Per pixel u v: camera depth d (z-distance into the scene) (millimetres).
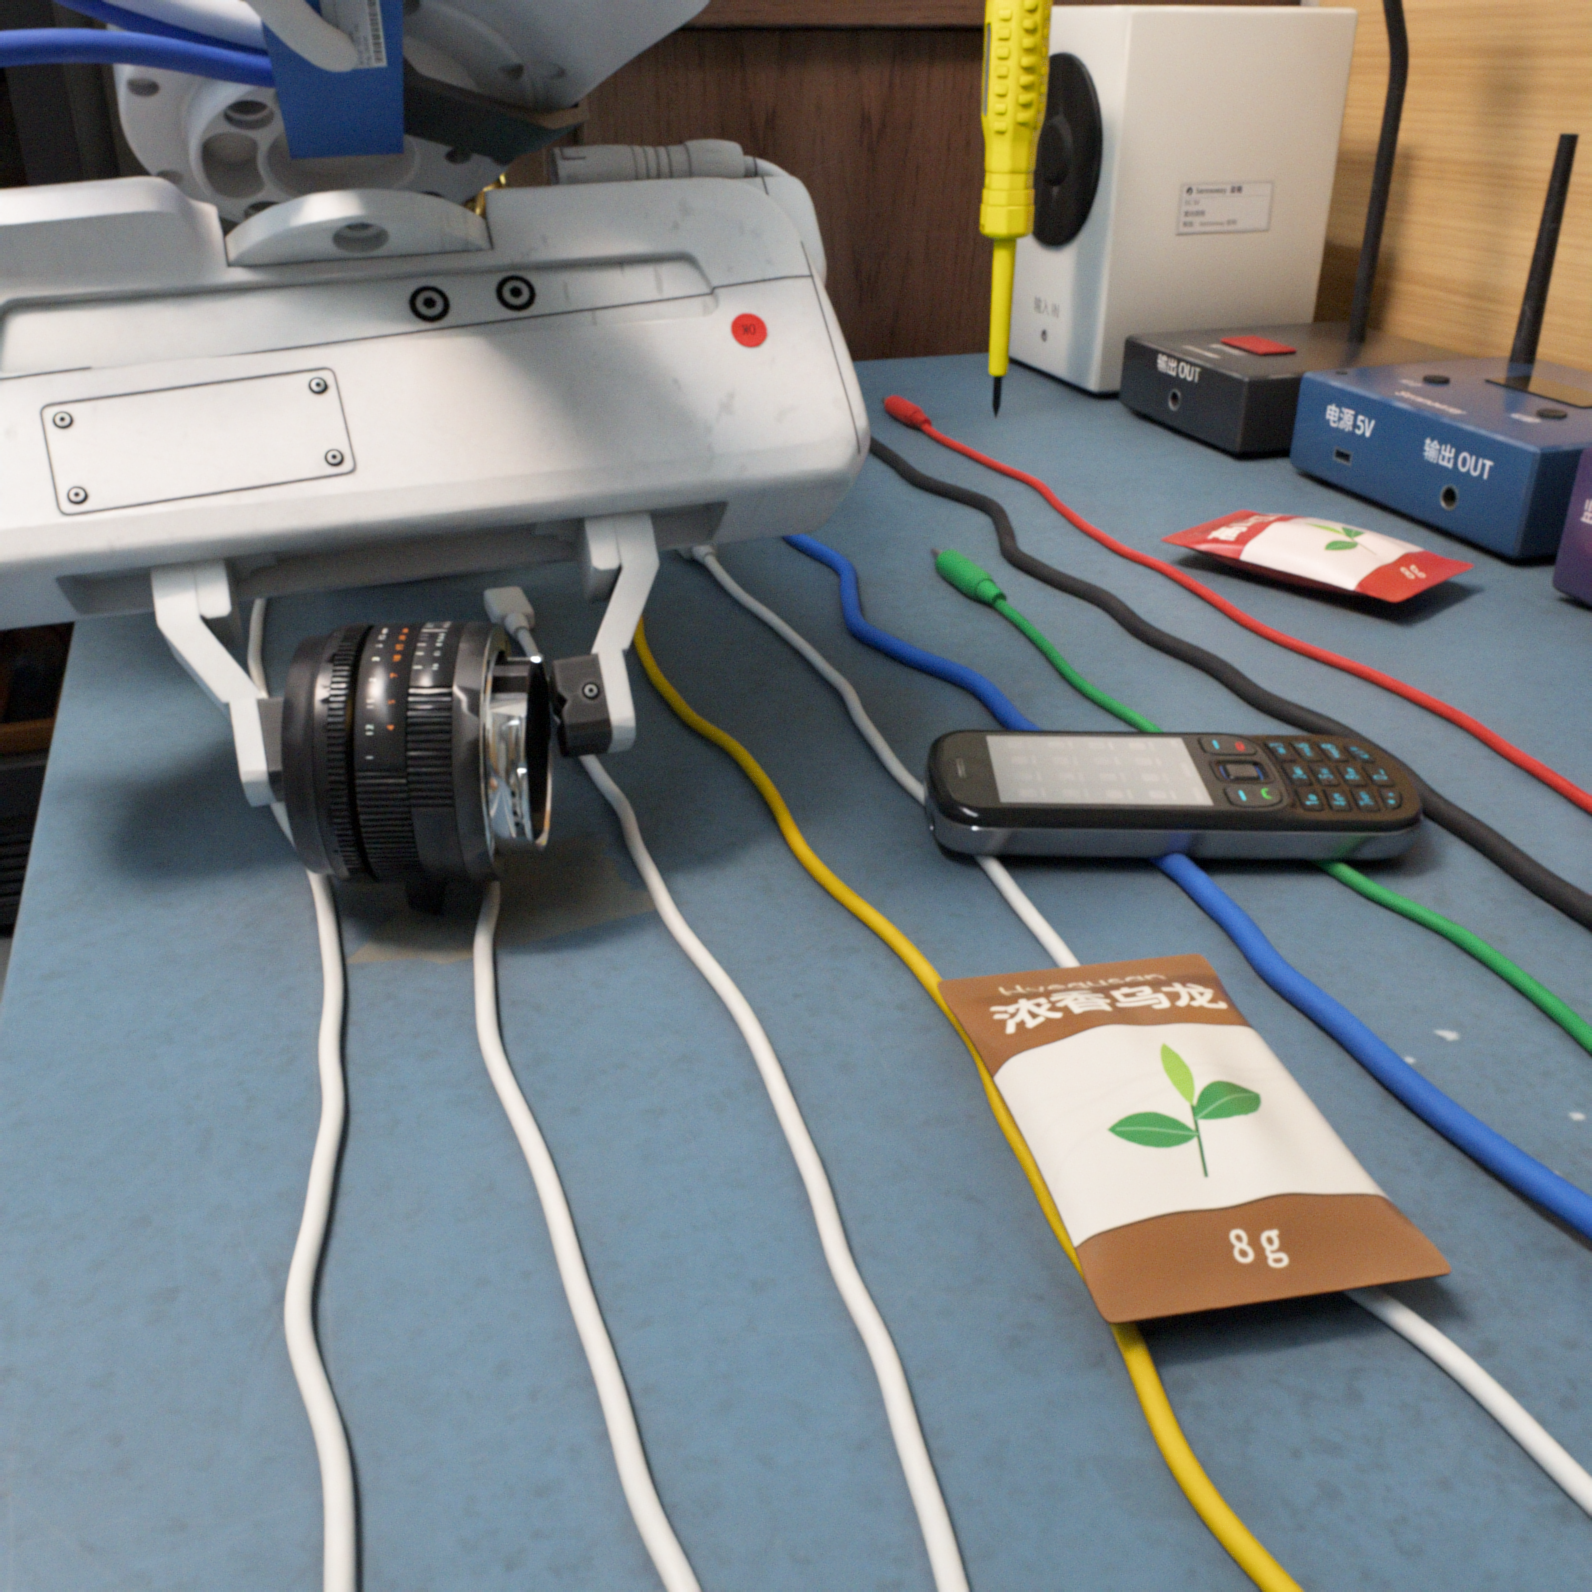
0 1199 246
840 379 336
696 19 759
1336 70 718
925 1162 255
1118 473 635
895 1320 224
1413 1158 256
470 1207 245
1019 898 324
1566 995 298
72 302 307
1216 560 535
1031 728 396
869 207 837
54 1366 216
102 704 421
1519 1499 197
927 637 468
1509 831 358
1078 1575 187
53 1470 200
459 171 353
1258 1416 209
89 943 313
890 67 810
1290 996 293
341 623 477
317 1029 287
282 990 299
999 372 708
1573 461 514
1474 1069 277
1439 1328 223
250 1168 253
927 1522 190
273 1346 219
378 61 293
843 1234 236
